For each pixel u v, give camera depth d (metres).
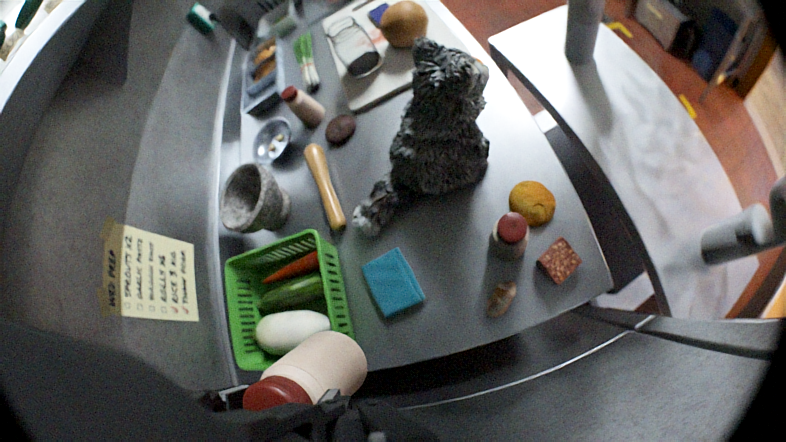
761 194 0.443
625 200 0.435
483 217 0.426
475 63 0.327
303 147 0.630
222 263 0.532
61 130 0.249
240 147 0.741
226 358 0.444
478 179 0.448
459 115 0.337
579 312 0.538
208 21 0.709
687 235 0.338
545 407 0.196
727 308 0.215
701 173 0.342
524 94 1.358
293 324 0.412
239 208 0.570
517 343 0.529
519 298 0.364
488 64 0.506
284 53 0.819
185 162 0.547
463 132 0.365
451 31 0.553
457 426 0.237
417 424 0.065
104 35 0.285
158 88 0.509
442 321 0.399
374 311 0.447
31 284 0.144
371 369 0.414
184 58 0.619
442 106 0.333
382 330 0.431
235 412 0.056
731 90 0.651
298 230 0.561
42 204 0.198
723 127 0.700
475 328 0.376
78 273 0.236
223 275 0.521
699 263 0.303
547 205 0.368
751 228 0.142
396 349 0.411
